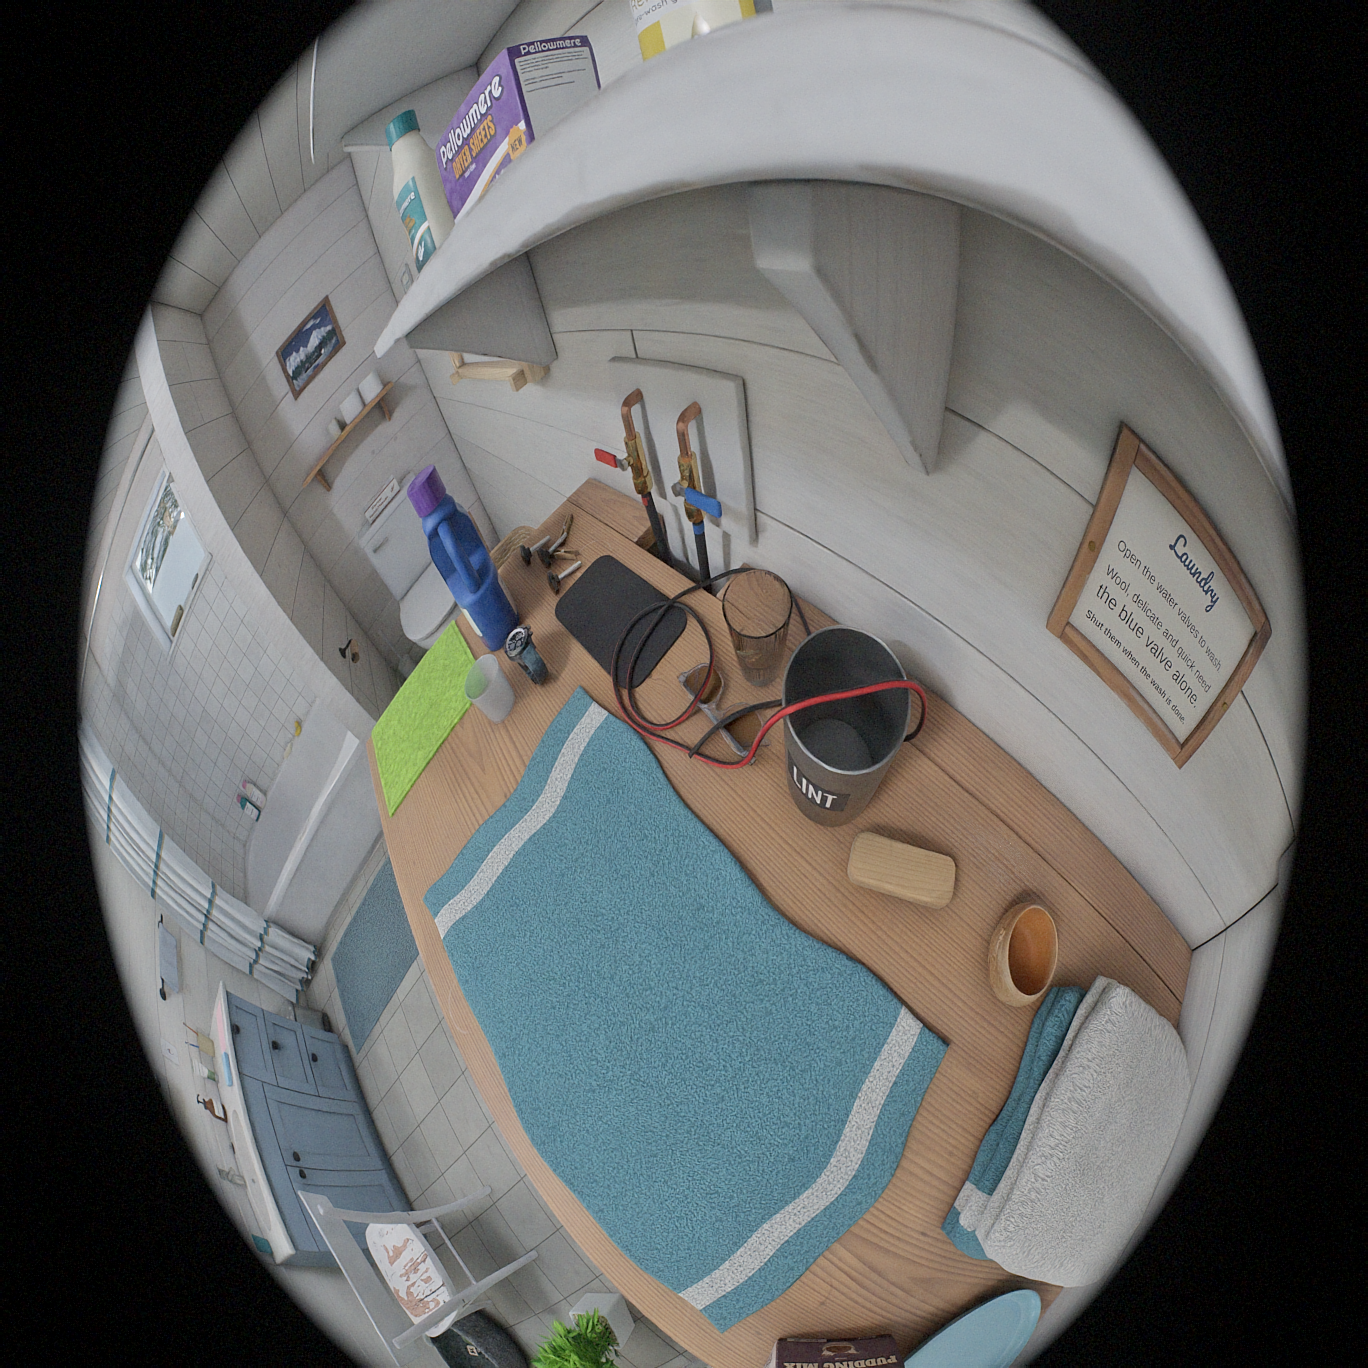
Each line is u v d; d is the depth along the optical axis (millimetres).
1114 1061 114
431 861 481
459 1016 372
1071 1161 90
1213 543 72
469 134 134
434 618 1510
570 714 543
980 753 404
